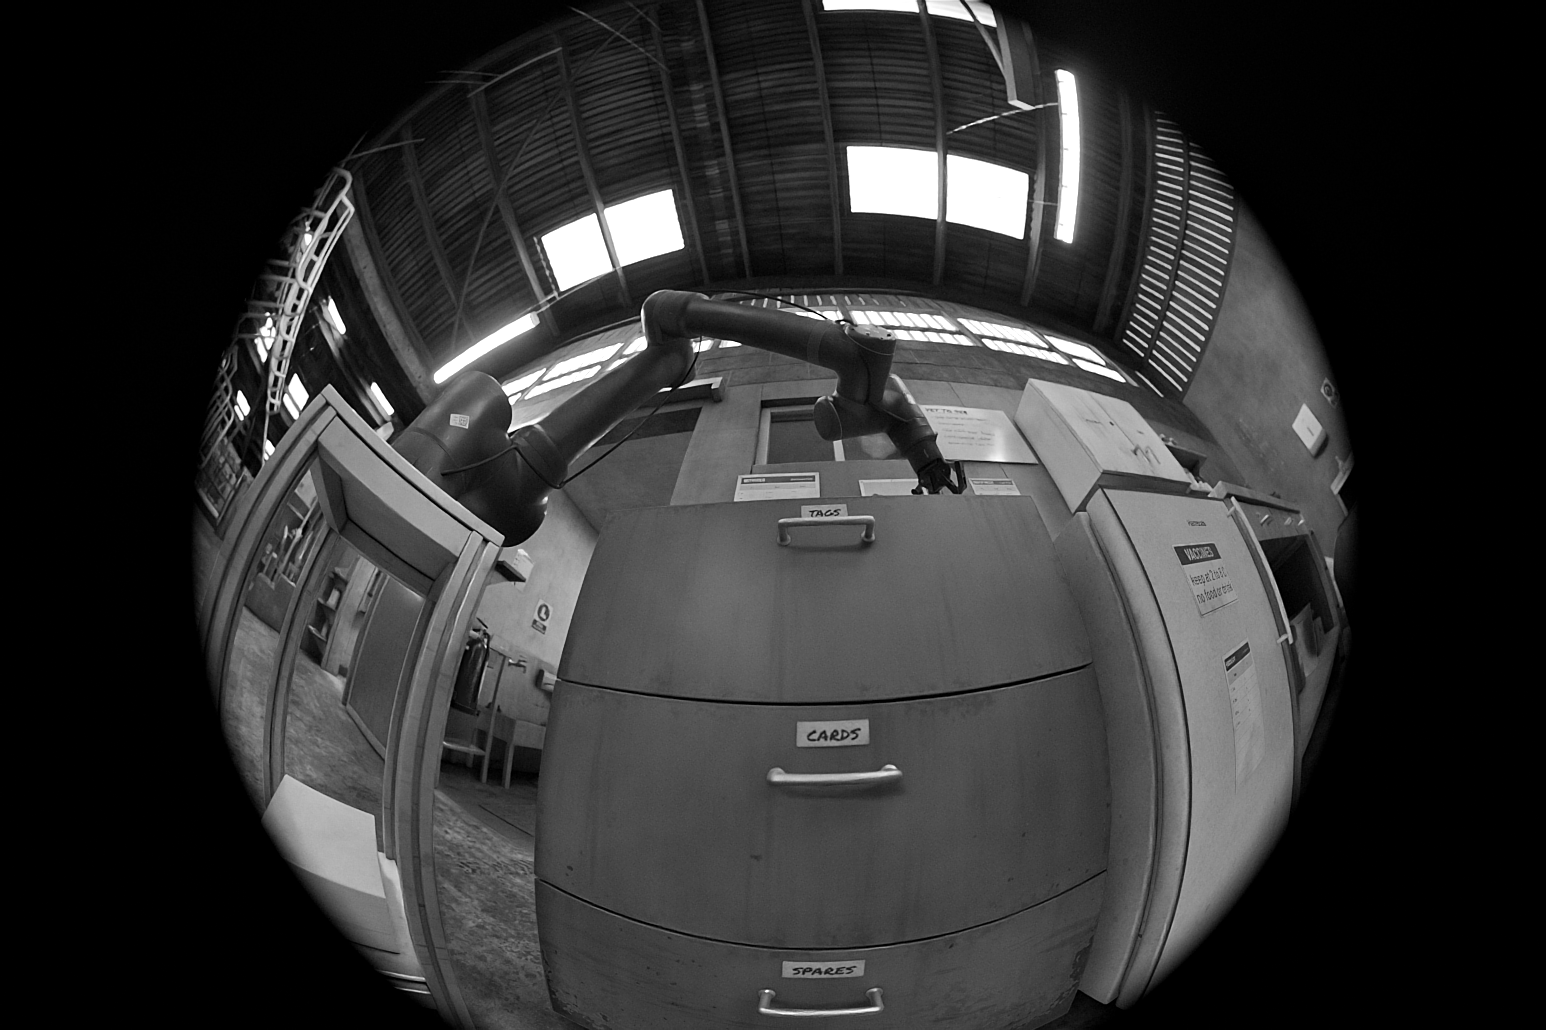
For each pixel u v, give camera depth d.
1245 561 0.181
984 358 1.734
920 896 0.180
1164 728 0.160
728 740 0.304
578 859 0.219
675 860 0.228
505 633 1.900
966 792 0.239
